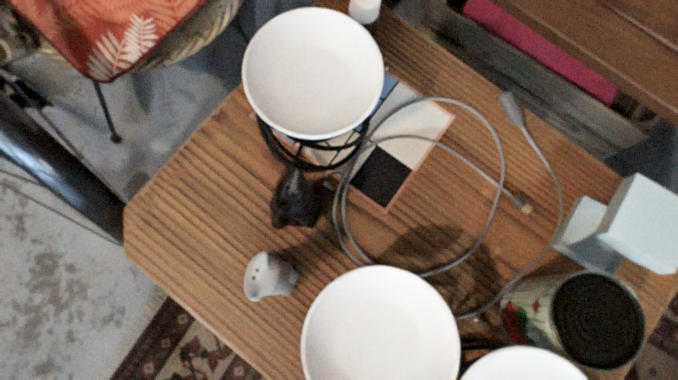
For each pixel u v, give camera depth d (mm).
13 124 600
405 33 557
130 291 1136
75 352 1102
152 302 1133
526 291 444
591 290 394
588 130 1087
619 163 1258
